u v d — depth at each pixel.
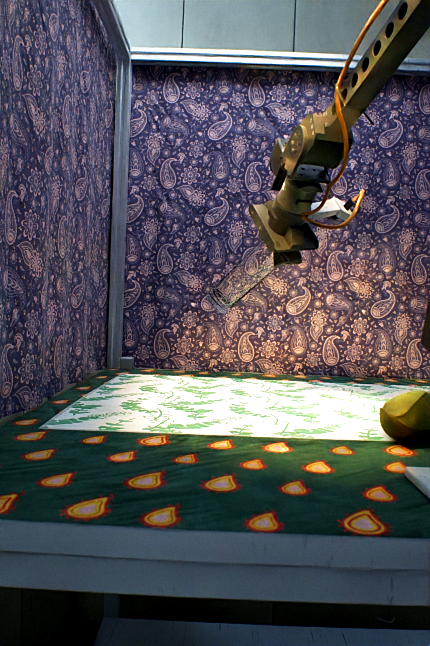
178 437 0.645
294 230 0.889
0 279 0.676
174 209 1.283
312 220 0.881
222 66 1.254
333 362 1.297
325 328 1.293
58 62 0.849
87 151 1.040
